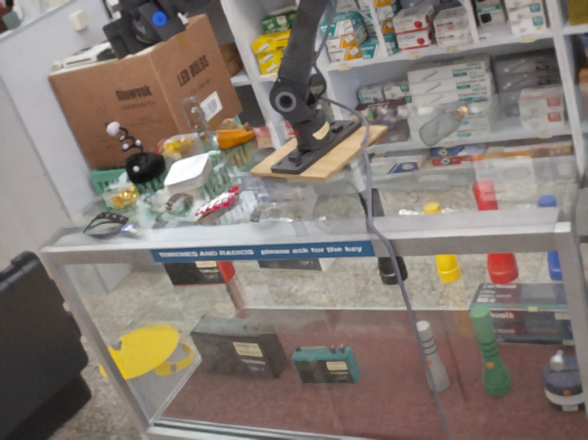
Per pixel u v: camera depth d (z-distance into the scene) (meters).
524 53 2.999
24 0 3.101
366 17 2.882
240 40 3.256
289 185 3.566
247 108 3.735
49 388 2.476
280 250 1.229
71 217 3.229
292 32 1.343
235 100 3.304
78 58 3.045
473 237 1.066
